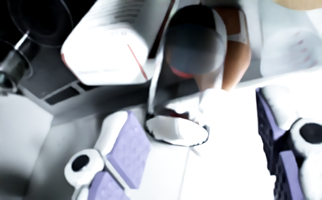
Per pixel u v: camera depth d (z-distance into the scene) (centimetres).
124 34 18.1
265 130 5.8
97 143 7.4
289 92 5.9
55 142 78.4
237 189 28.5
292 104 5.6
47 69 58.5
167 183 37.0
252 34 33.4
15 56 53.4
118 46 18.3
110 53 18.8
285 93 5.9
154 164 41.5
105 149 6.8
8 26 44.0
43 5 36.8
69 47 20.6
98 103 69.1
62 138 75.9
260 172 27.7
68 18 39.3
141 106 54.5
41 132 86.8
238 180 29.3
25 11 38.7
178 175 36.6
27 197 70.3
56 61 53.8
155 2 21.8
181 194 33.9
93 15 22.7
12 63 52.5
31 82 68.7
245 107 21.3
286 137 5.0
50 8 37.4
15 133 76.3
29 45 49.8
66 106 79.6
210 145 19.6
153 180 39.3
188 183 34.4
